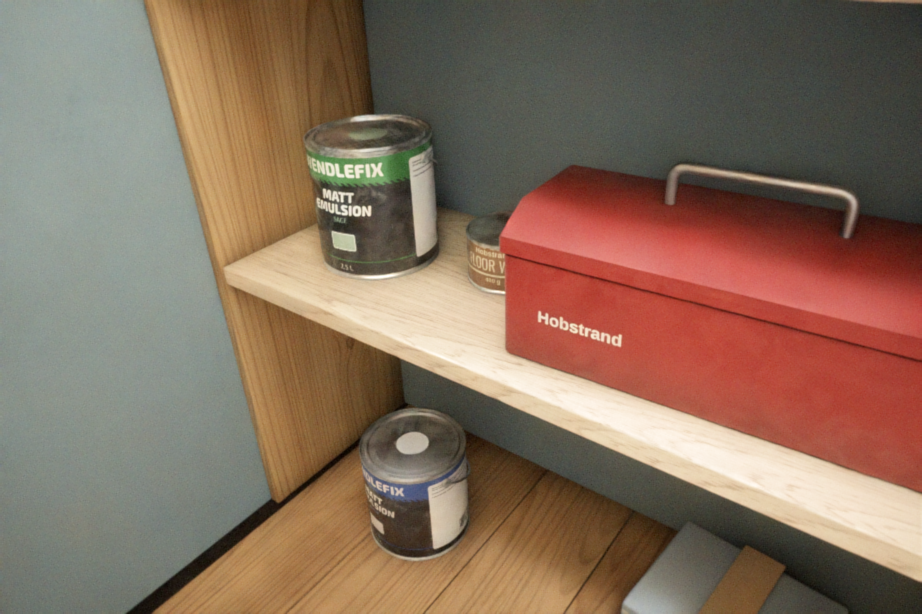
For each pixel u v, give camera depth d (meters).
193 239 0.843
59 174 0.696
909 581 0.808
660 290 0.544
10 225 0.673
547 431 1.078
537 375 0.644
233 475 1.009
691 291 0.529
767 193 0.712
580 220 0.593
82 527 0.832
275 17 0.823
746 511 0.909
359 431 1.193
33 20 0.640
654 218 0.577
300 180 0.926
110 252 0.763
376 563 0.973
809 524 0.500
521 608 0.902
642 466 0.988
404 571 0.959
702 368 0.557
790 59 0.645
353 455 1.164
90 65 0.691
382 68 0.958
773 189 0.707
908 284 0.473
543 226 0.602
